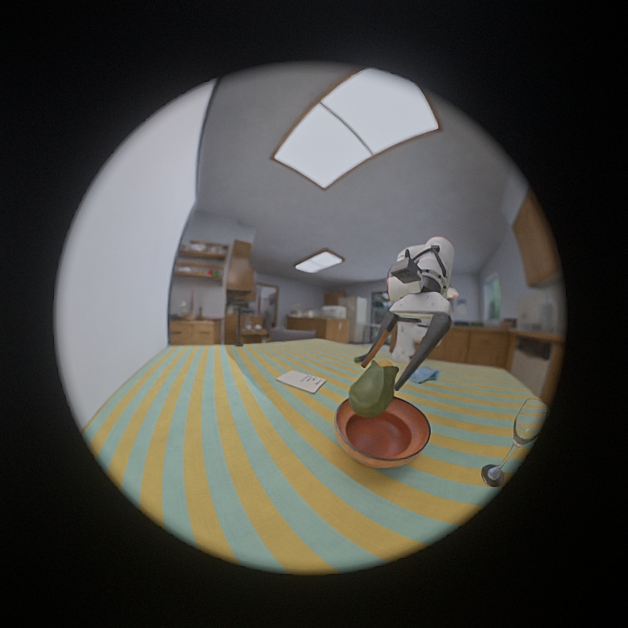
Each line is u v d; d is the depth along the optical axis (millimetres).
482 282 1595
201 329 1069
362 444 155
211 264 1398
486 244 834
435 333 130
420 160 409
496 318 1122
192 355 499
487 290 1451
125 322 167
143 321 277
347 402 216
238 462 109
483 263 1299
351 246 2371
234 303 777
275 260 3273
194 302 1299
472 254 1281
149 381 197
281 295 4997
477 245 1000
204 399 236
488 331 600
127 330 176
